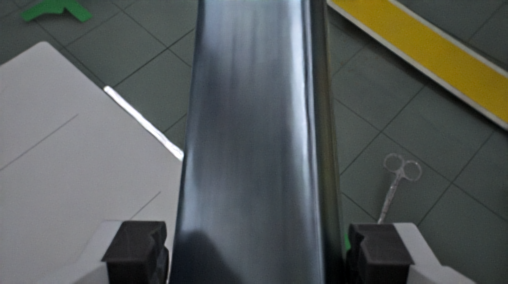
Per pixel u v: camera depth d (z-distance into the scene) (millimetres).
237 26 127
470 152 509
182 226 105
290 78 110
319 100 109
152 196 460
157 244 95
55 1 600
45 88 525
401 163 501
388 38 567
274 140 104
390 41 565
